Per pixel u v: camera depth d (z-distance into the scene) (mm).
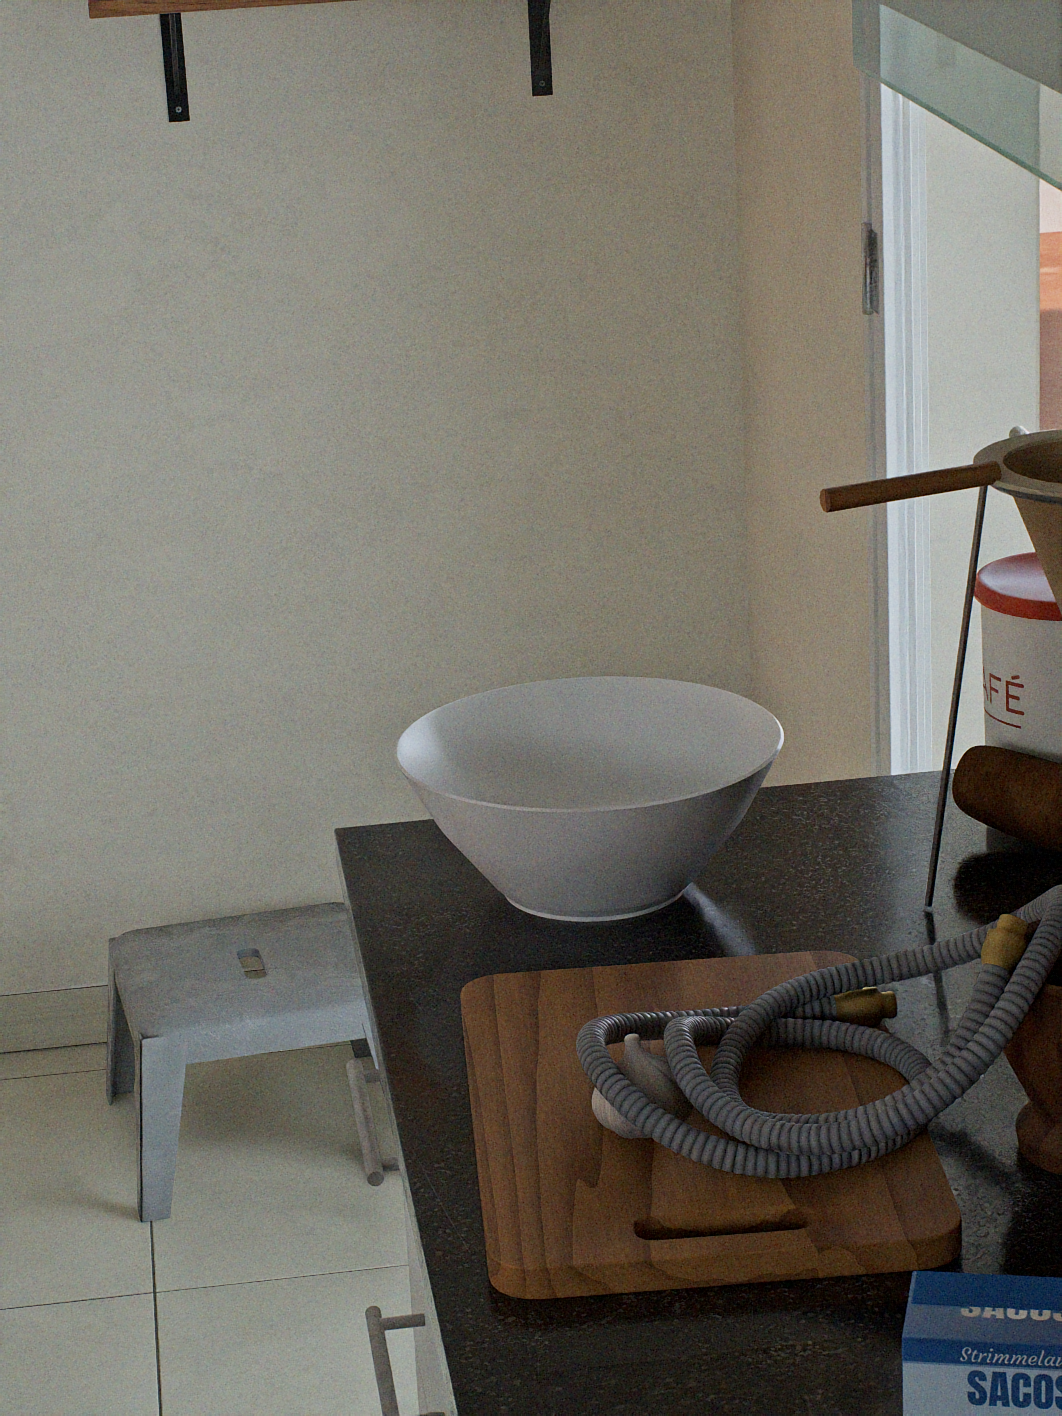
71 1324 3382
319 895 4018
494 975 1928
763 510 3816
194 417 3801
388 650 3926
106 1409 3219
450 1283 1618
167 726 3920
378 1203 3602
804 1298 1586
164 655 3890
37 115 3663
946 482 1878
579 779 2167
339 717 3945
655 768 2159
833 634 3479
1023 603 2099
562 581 3927
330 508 3859
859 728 3391
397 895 2100
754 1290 1596
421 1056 1869
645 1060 1717
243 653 3903
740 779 1986
